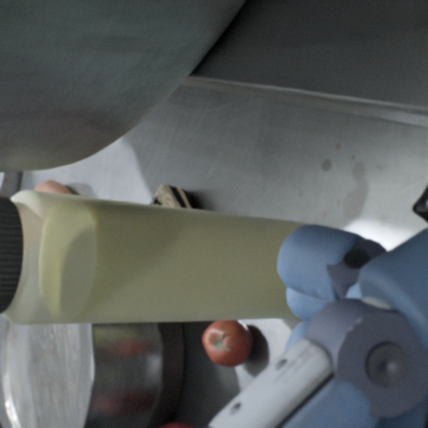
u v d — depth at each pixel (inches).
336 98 6.77
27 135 8.55
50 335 32.06
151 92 8.54
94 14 6.72
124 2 6.78
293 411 3.13
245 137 30.71
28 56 6.86
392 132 23.98
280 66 7.48
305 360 3.25
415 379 3.21
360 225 24.76
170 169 35.57
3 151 8.94
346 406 3.13
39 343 32.99
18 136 8.50
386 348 3.17
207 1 7.39
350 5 6.71
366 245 4.71
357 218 24.91
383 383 3.16
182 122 35.06
